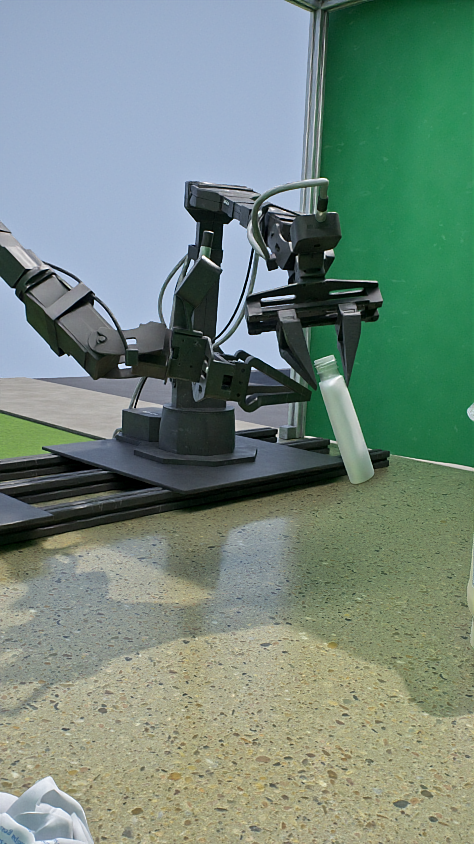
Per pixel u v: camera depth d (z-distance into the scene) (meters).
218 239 1.242
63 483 1.126
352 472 0.794
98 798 0.460
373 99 1.569
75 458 1.253
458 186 1.459
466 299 1.470
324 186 0.742
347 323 0.821
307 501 1.178
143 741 0.521
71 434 7.039
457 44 1.437
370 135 1.582
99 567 0.851
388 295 1.570
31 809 0.414
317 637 0.696
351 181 1.628
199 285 0.749
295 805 0.461
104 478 1.177
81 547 0.916
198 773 0.488
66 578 0.814
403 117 1.516
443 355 1.507
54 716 0.547
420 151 1.496
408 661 0.657
